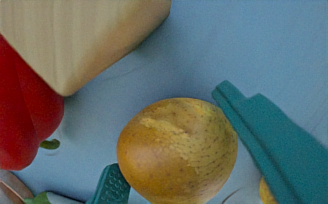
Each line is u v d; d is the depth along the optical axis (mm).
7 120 57
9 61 59
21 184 186
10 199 158
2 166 58
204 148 71
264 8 82
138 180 68
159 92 113
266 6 82
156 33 96
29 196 192
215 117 77
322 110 112
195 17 90
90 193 178
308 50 90
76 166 155
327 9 73
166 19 91
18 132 62
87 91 115
